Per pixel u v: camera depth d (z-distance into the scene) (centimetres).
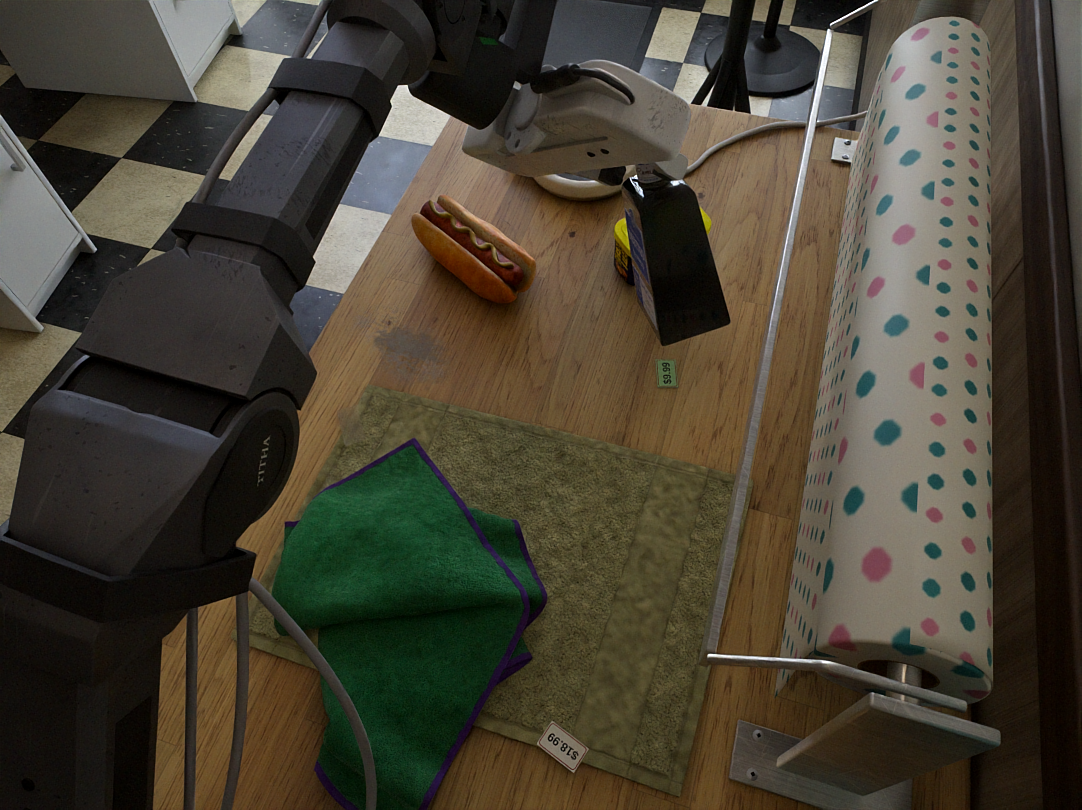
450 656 56.5
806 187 85.6
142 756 31.8
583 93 45.6
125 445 29.0
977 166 59.7
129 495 28.5
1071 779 40.7
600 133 47.8
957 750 38.0
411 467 66.5
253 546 63.6
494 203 85.6
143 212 217.5
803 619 48.9
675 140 47.4
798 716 55.2
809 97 238.2
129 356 30.8
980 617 40.8
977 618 40.6
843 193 84.9
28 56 240.7
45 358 189.4
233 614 60.5
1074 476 49.2
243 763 54.5
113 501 28.5
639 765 53.4
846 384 54.0
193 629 34.5
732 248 80.8
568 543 62.5
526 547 62.1
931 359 49.1
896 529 43.2
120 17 223.2
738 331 74.7
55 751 29.1
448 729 54.5
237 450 29.9
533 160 58.6
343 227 212.0
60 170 228.5
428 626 57.8
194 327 31.0
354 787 53.1
